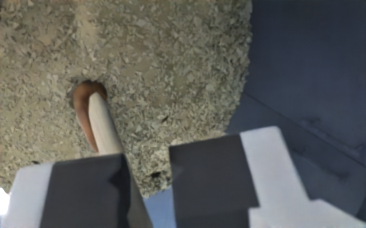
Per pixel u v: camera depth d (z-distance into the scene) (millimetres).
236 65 117
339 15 1077
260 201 53
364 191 1228
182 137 112
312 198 1374
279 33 1220
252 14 1259
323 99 1204
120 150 79
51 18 92
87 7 91
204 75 104
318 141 1272
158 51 96
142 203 69
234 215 53
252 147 60
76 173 63
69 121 99
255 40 1288
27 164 109
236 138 62
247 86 1382
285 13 1182
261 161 58
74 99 95
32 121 101
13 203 61
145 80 96
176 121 106
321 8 1103
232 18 110
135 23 94
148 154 110
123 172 65
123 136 104
